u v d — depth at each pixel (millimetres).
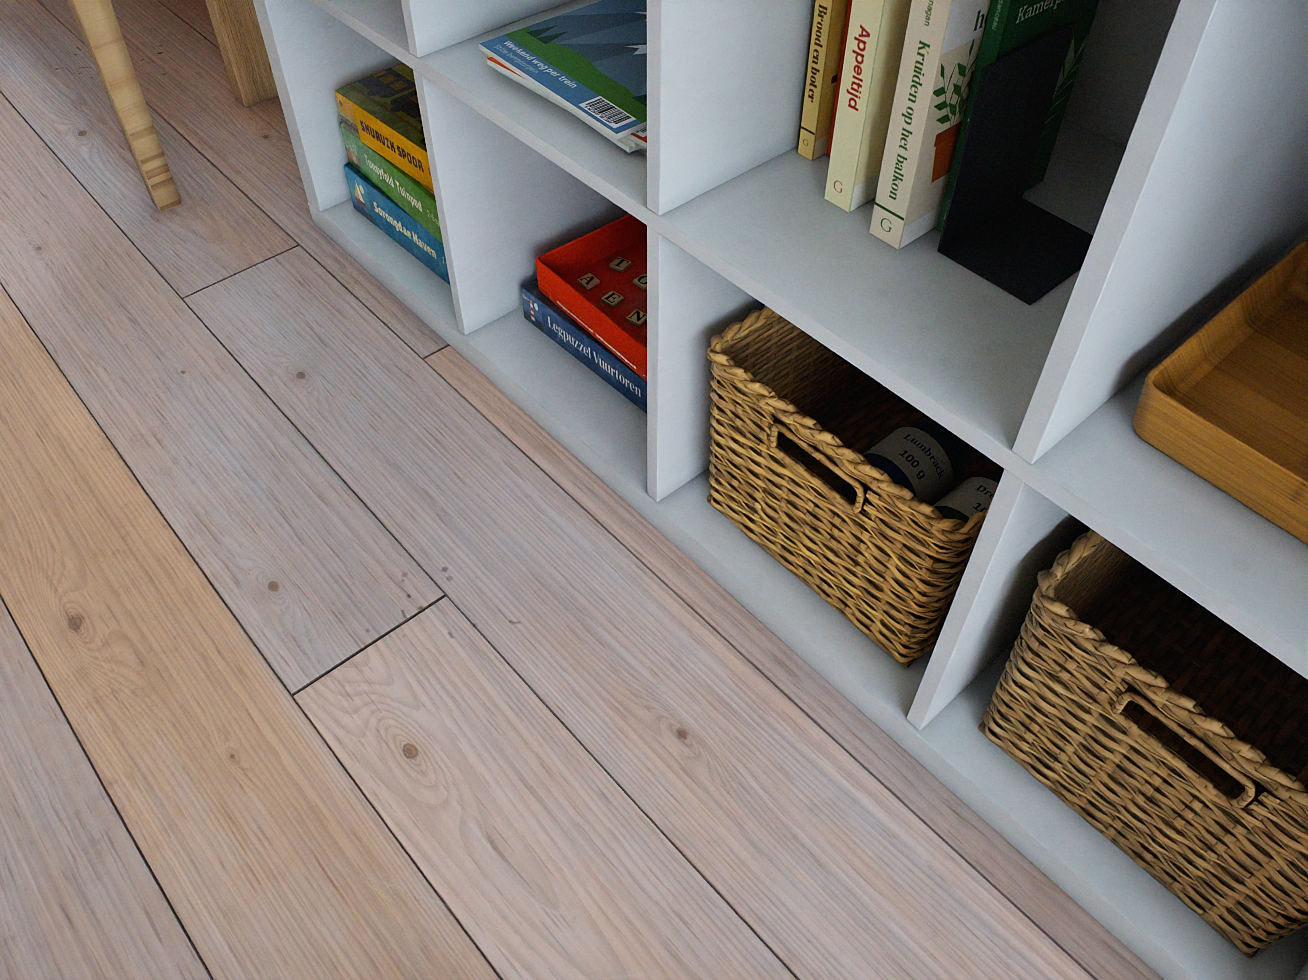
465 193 1131
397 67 1327
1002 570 765
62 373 1280
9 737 948
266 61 1670
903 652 941
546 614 1042
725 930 840
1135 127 482
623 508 1133
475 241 1182
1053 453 654
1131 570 993
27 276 1402
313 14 1257
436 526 1116
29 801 907
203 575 1072
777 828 897
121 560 1084
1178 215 557
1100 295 545
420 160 1215
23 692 980
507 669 1001
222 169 1573
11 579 1067
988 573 739
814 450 875
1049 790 879
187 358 1291
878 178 823
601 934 838
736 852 883
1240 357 709
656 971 819
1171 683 938
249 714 967
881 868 874
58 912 843
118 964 817
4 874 863
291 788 919
